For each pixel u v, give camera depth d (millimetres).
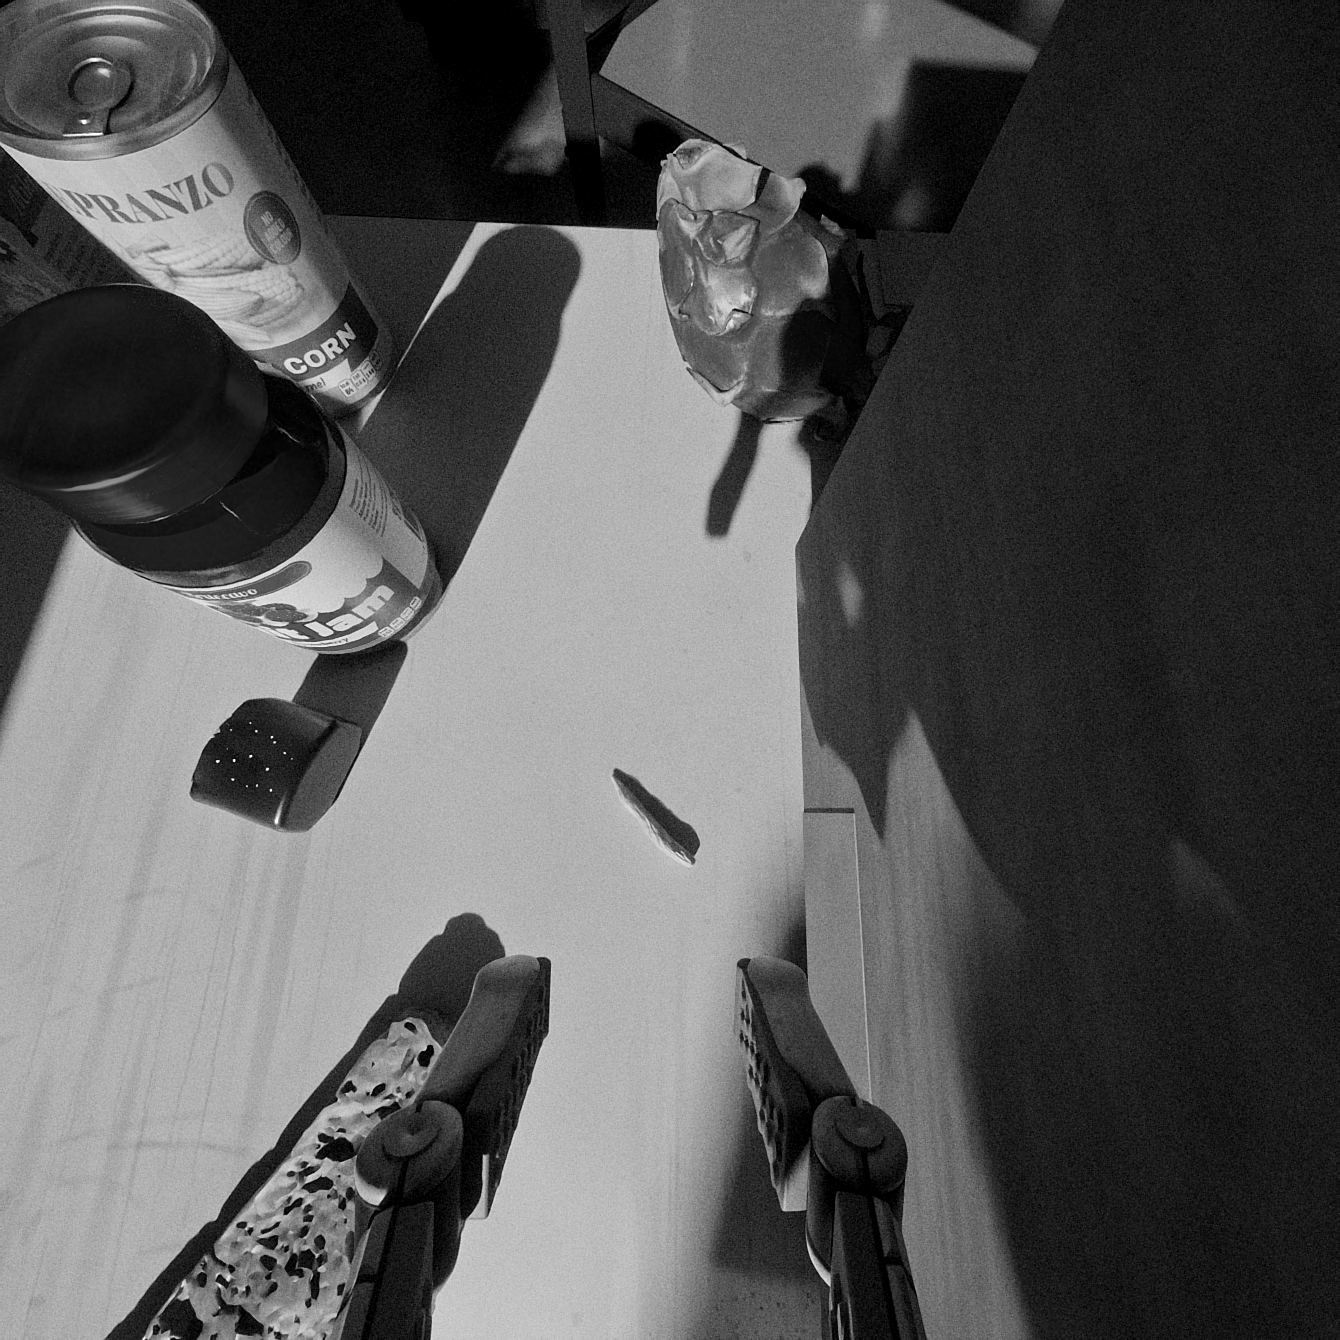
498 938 199
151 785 208
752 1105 188
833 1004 138
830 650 151
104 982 190
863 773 123
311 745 188
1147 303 52
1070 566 61
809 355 209
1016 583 71
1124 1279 51
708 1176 182
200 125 158
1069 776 60
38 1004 188
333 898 200
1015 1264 67
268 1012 190
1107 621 56
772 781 218
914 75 622
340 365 235
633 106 585
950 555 88
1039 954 64
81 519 127
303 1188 167
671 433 259
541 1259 175
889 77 620
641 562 241
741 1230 179
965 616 83
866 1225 58
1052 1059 61
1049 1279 61
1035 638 67
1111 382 56
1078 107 62
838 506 148
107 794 207
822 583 162
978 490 80
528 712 221
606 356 270
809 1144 72
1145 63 53
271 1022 189
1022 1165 66
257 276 192
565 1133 184
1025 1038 66
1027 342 70
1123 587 54
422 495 245
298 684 221
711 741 221
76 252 220
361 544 172
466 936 199
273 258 192
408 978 194
